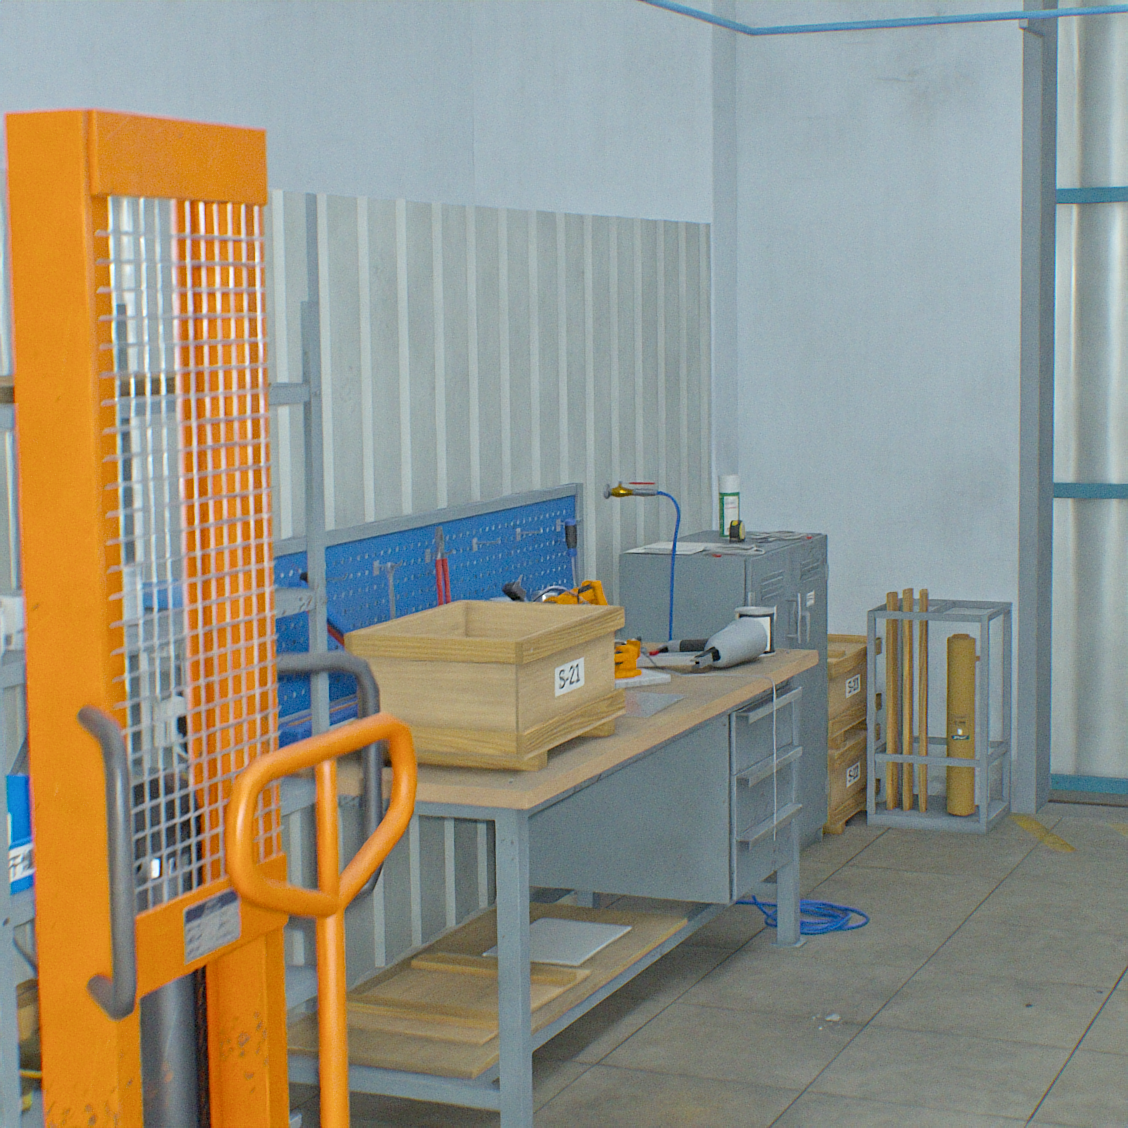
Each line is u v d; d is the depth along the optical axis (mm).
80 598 2474
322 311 5346
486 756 4589
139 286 4634
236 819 2404
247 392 2712
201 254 2619
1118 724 7904
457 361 6021
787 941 6196
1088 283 7782
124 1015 2398
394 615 5293
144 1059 2700
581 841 5897
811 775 7200
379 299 5614
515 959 4531
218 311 2652
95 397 2448
